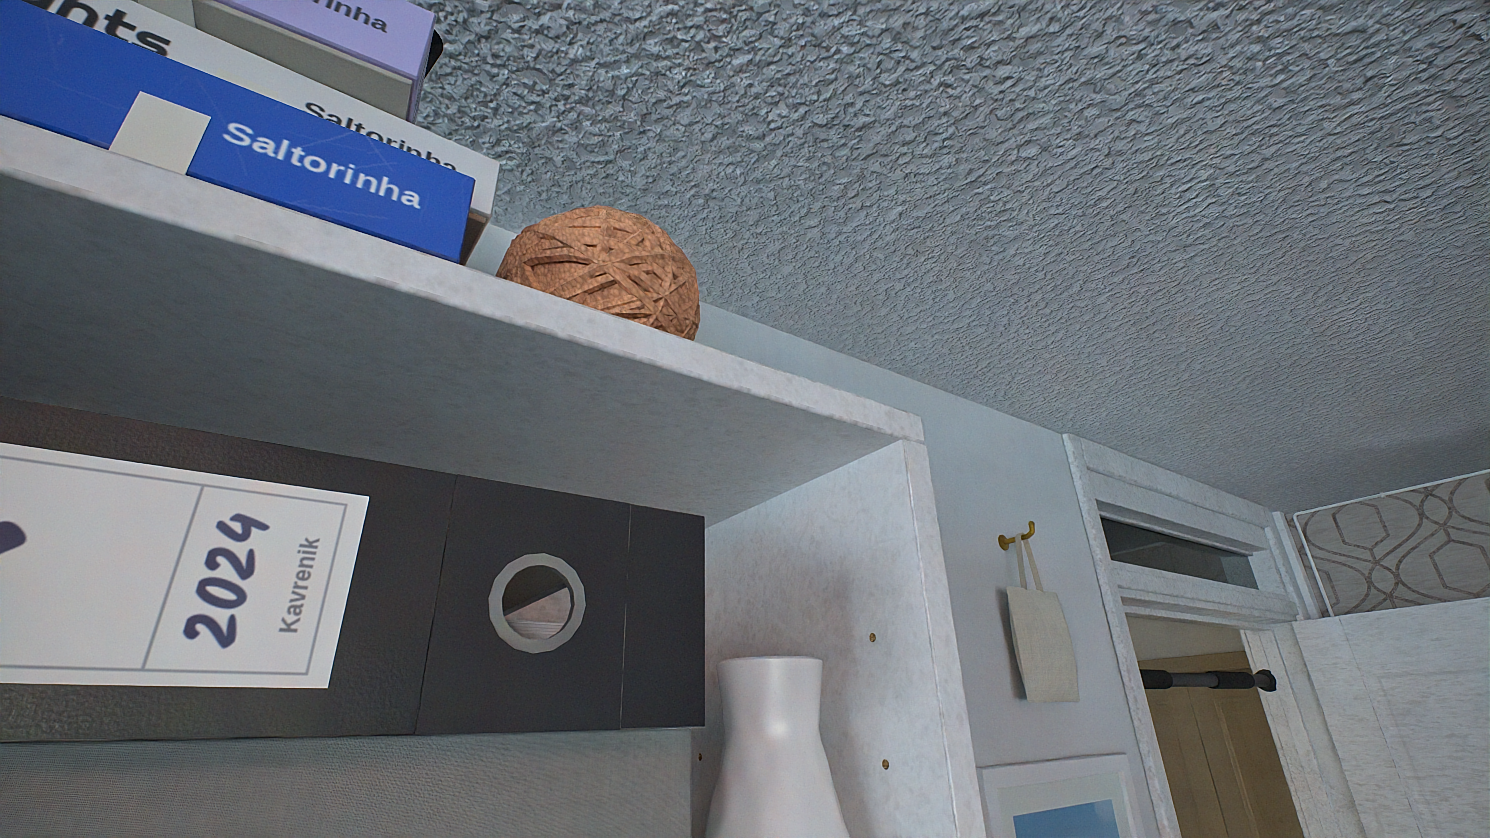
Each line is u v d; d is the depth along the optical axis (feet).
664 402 1.087
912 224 2.046
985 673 2.539
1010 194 1.938
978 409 3.210
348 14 0.922
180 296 0.790
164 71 0.739
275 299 0.801
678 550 0.795
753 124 1.688
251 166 0.757
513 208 1.936
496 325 0.867
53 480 0.497
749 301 2.397
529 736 0.711
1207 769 9.297
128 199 0.658
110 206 0.652
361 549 0.602
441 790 0.647
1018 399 3.198
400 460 1.287
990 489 3.017
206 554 0.535
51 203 0.645
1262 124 1.722
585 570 0.719
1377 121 1.718
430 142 1.003
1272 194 1.960
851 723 1.202
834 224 2.037
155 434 0.545
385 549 0.614
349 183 0.819
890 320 2.536
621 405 1.093
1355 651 4.219
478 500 0.680
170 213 0.676
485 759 0.679
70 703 0.461
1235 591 4.120
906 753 1.087
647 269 1.090
